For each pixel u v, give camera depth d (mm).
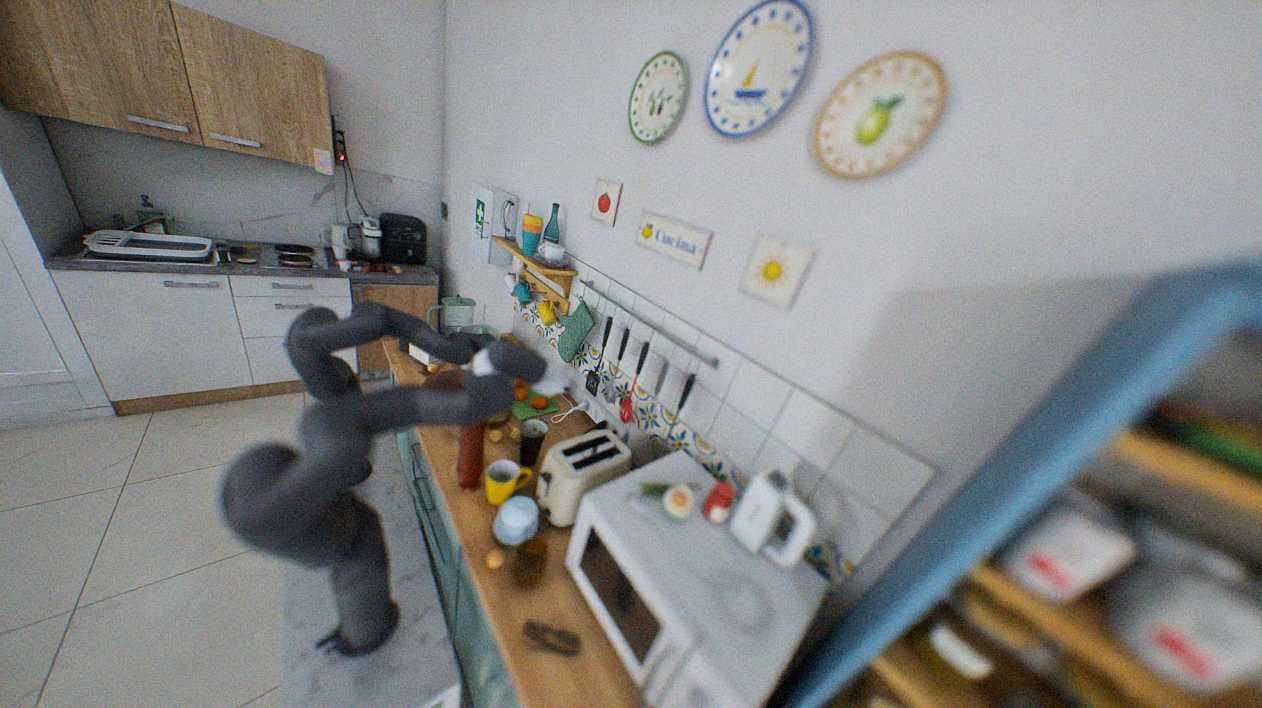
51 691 1015
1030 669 569
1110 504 491
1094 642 369
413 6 2149
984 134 559
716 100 882
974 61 559
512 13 1617
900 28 620
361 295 2190
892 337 677
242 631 1227
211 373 1944
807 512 687
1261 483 311
